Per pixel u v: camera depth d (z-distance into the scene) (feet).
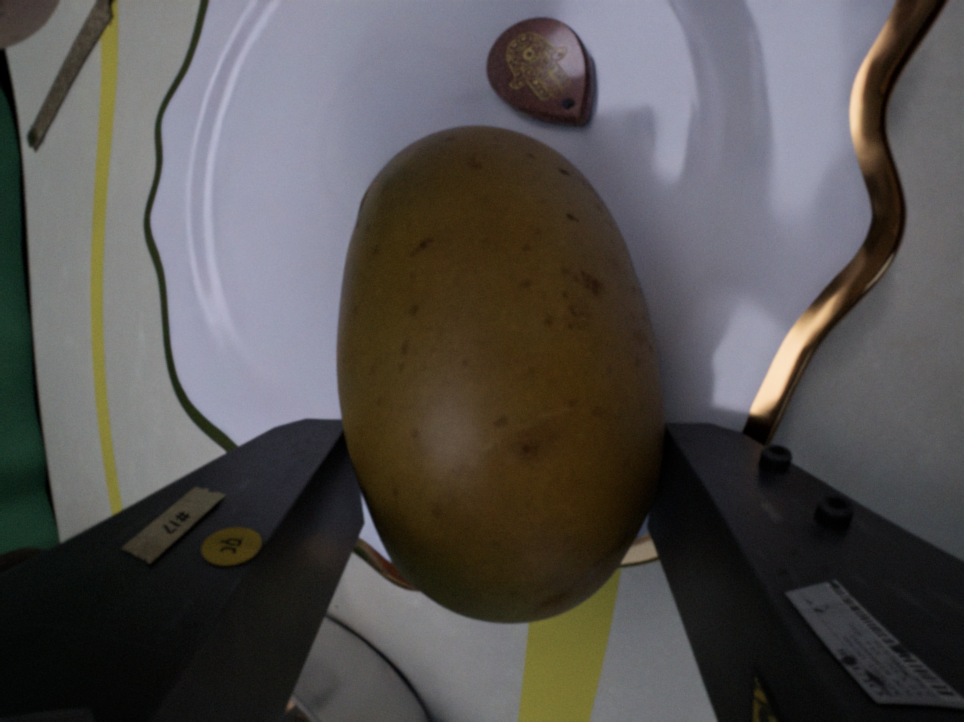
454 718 0.591
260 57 0.602
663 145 0.393
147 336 0.836
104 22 0.879
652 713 0.463
